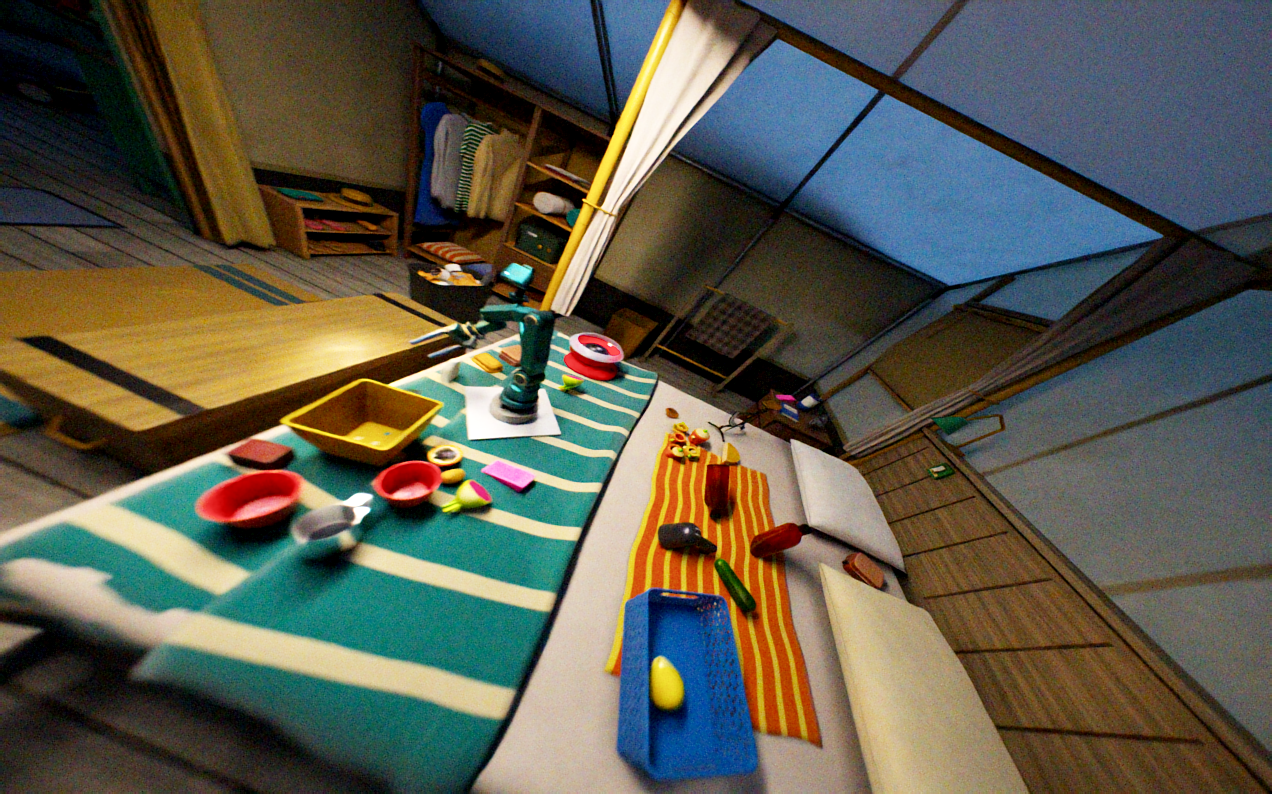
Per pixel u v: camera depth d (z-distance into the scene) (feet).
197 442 2.610
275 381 2.913
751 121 5.438
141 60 4.329
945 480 4.102
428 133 6.751
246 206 5.660
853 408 7.178
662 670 1.853
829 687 2.376
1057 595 2.692
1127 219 4.203
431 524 2.181
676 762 1.629
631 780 1.607
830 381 8.793
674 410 4.704
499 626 1.876
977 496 3.681
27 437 2.876
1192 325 3.418
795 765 1.920
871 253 7.157
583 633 2.033
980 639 2.884
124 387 2.382
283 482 1.896
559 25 5.391
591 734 1.682
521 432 3.141
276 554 1.754
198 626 1.451
